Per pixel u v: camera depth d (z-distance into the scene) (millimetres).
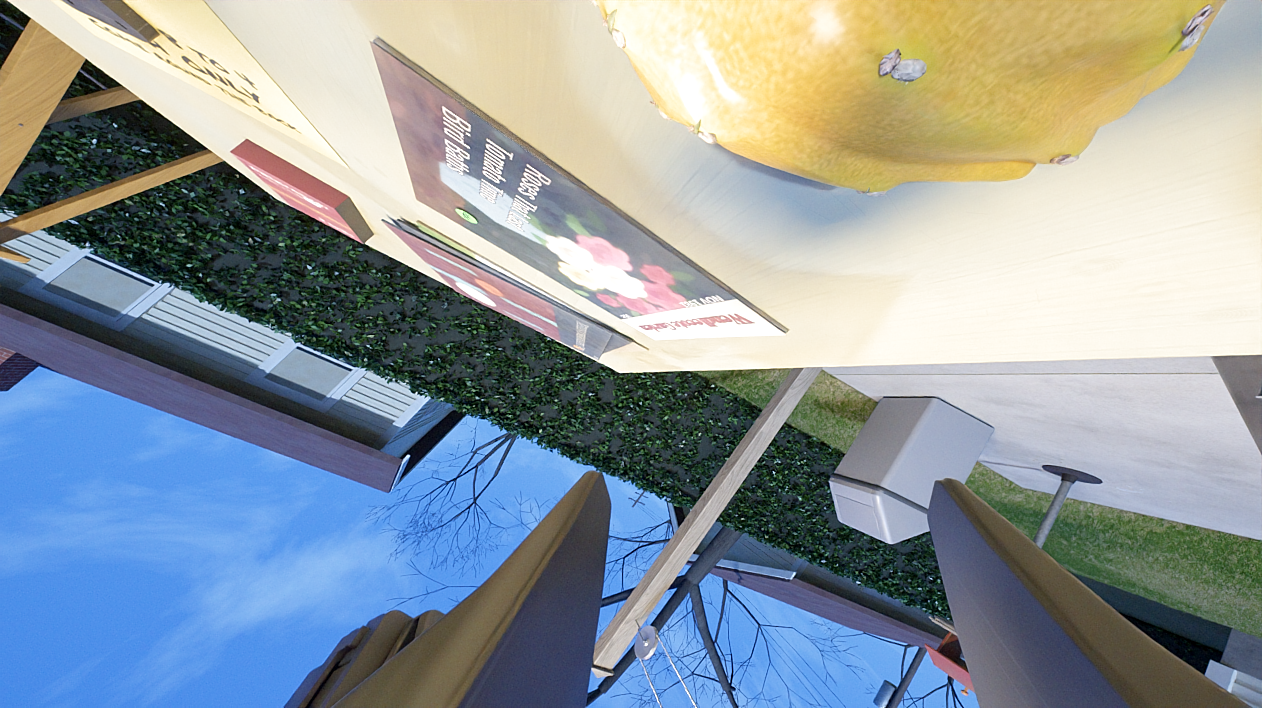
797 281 214
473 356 3317
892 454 1864
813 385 2527
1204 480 1541
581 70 144
